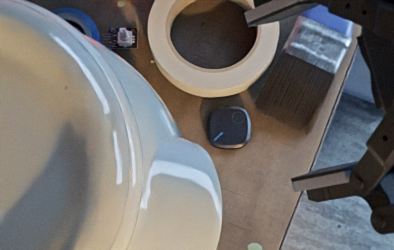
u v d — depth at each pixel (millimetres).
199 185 521
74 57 451
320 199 421
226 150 795
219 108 795
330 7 380
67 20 810
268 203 783
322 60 795
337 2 376
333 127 1721
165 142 535
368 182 389
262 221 780
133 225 450
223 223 780
